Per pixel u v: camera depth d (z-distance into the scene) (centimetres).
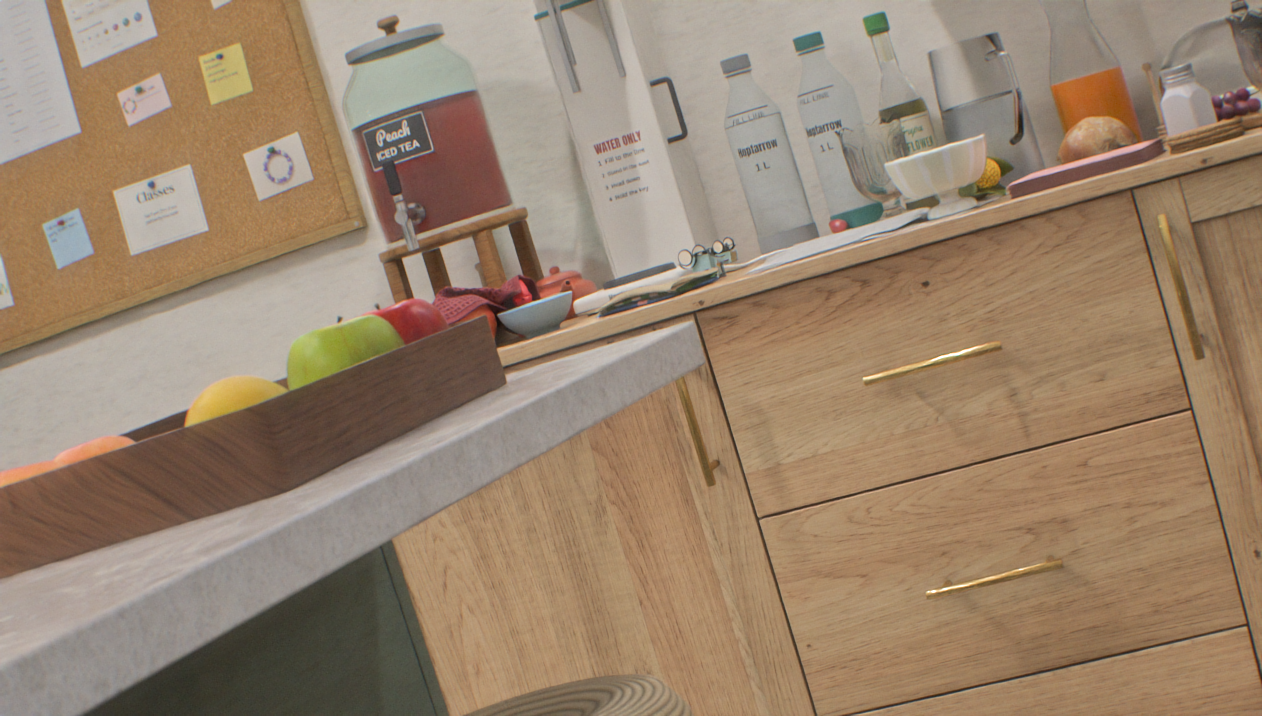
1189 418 251.8
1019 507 260.3
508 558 282.3
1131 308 250.8
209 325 337.4
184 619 83.0
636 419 272.8
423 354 127.7
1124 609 259.3
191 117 328.5
